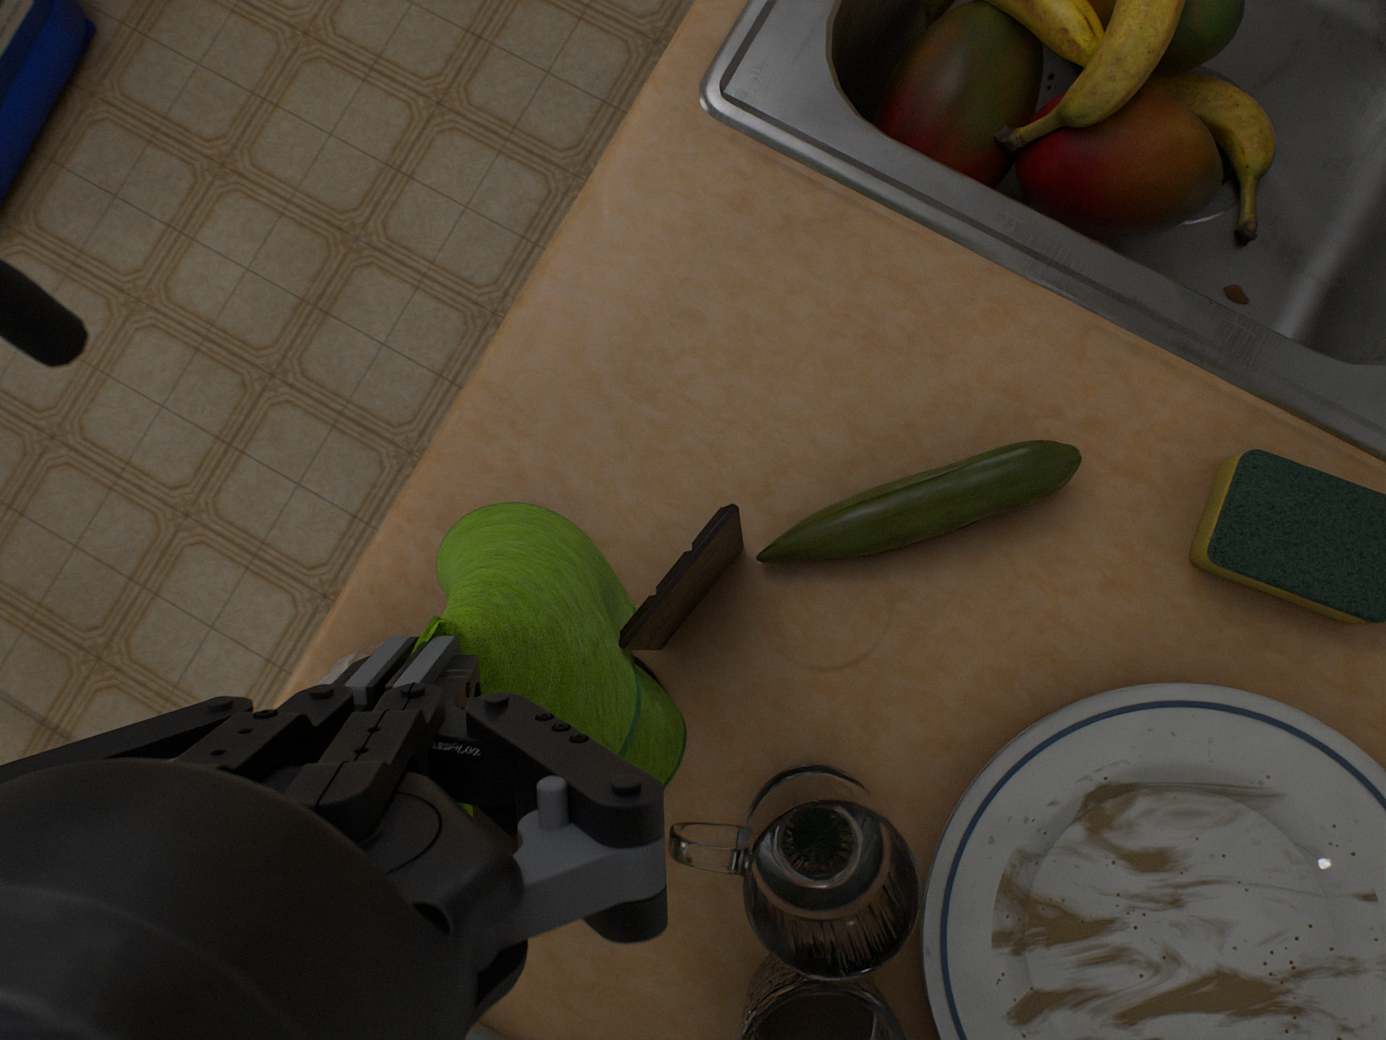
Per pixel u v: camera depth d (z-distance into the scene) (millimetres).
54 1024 92
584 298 633
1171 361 612
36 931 100
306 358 1591
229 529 1569
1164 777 571
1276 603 595
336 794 162
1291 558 566
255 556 1563
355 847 135
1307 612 594
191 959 104
